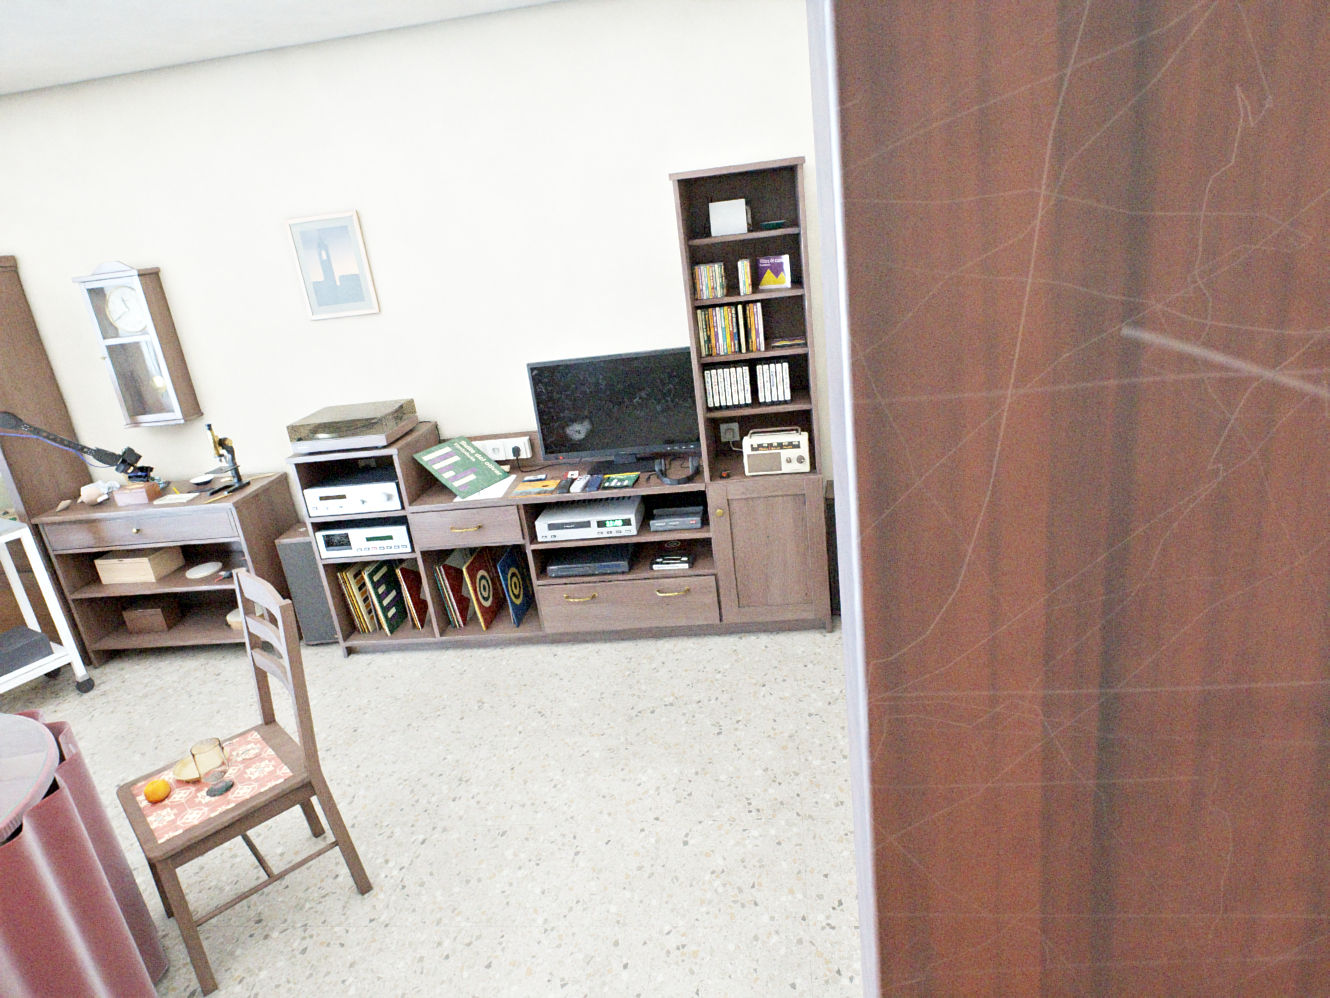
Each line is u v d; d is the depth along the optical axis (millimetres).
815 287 3563
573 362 3603
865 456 110
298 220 3688
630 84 3374
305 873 2592
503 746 3101
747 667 3415
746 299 3305
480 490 3683
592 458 3915
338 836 2390
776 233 3209
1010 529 112
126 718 3628
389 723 3341
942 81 95
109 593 3963
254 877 2602
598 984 2094
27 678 3686
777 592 3546
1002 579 114
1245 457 105
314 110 3542
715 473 3524
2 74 3310
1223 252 97
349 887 2513
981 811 127
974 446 108
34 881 1774
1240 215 96
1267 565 109
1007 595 115
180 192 3723
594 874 2445
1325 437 103
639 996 2048
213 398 4046
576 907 2336
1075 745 122
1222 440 105
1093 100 94
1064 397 105
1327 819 121
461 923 2331
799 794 2663
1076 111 94
